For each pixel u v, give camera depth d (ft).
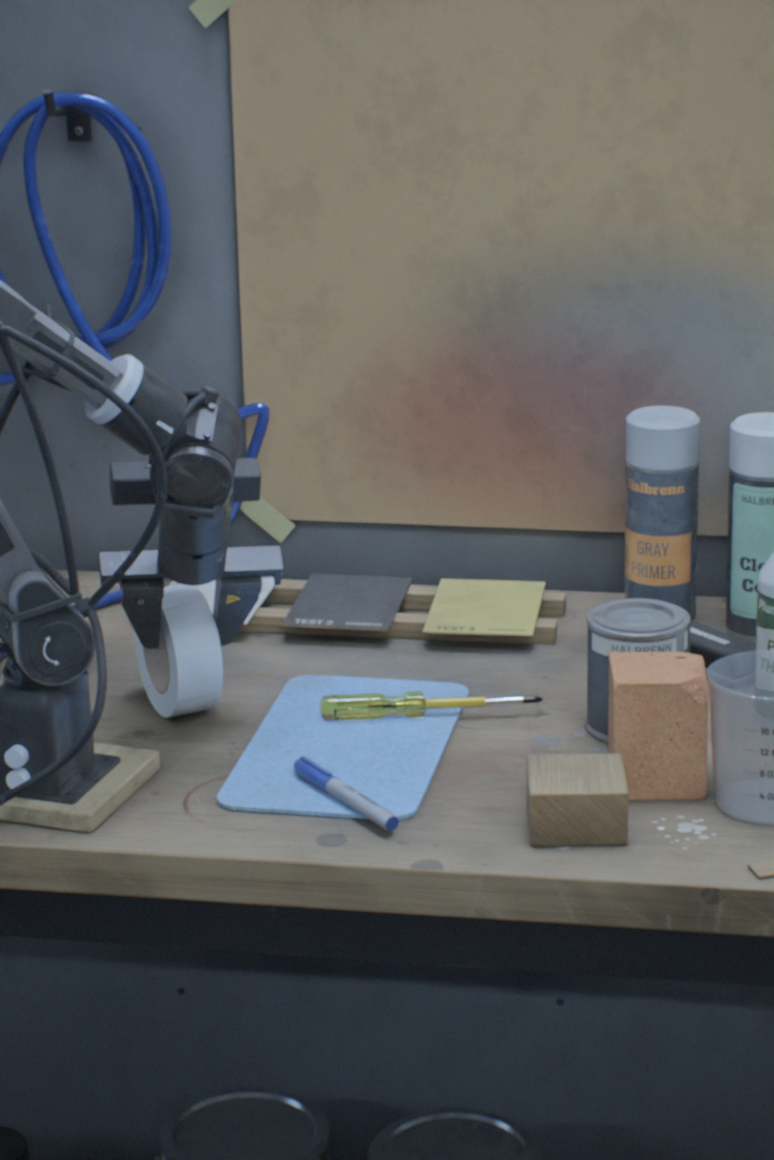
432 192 7.939
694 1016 8.767
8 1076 9.326
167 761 7.081
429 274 8.028
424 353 8.116
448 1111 8.490
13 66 8.067
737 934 6.347
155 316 8.262
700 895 6.326
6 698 6.671
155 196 7.947
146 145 7.892
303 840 6.597
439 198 7.942
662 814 6.700
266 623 7.972
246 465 7.168
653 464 7.733
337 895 6.499
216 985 9.050
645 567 7.852
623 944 6.531
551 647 7.823
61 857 6.600
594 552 8.272
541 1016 8.868
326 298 8.111
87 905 6.763
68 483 8.508
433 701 7.286
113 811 6.784
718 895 6.317
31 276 8.289
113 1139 9.339
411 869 6.440
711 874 6.370
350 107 7.895
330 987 8.973
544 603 8.052
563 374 8.061
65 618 6.611
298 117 7.933
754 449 7.628
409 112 7.869
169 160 8.082
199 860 6.534
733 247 7.836
